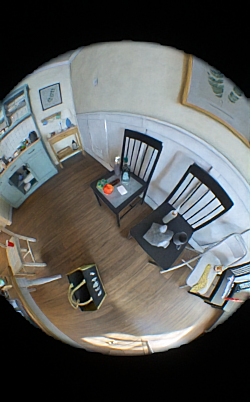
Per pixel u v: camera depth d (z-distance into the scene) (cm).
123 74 23.9
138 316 40.5
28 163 90.1
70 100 85.4
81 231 100.9
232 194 30.5
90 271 62.4
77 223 106.0
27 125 56.8
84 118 108.0
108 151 123.5
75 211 115.0
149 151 71.6
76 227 103.0
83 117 107.8
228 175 28.5
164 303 50.1
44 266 65.1
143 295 60.5
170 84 18.4
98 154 155.0
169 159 61.4
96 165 168.1
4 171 47.4
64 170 162.7
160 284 67.5
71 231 99.5
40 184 139.2
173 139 47.3
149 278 73.1
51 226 99.3
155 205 111.8
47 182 144.8
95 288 51.2
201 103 16.7
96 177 149.9
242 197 23.0
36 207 112.6
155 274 75.5
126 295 60.9
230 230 37.3
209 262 42.3
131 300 56.7
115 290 64.4
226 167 27.7
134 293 62.5
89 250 89.3
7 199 72.0
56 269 68.1
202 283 32.2
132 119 58.4
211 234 58.2
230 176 27.5
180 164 56.3
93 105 74.2
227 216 38.4
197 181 51.8
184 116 31.2
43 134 102.0
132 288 66.5
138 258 87.0
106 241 96.7
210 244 61.5
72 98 84.0
